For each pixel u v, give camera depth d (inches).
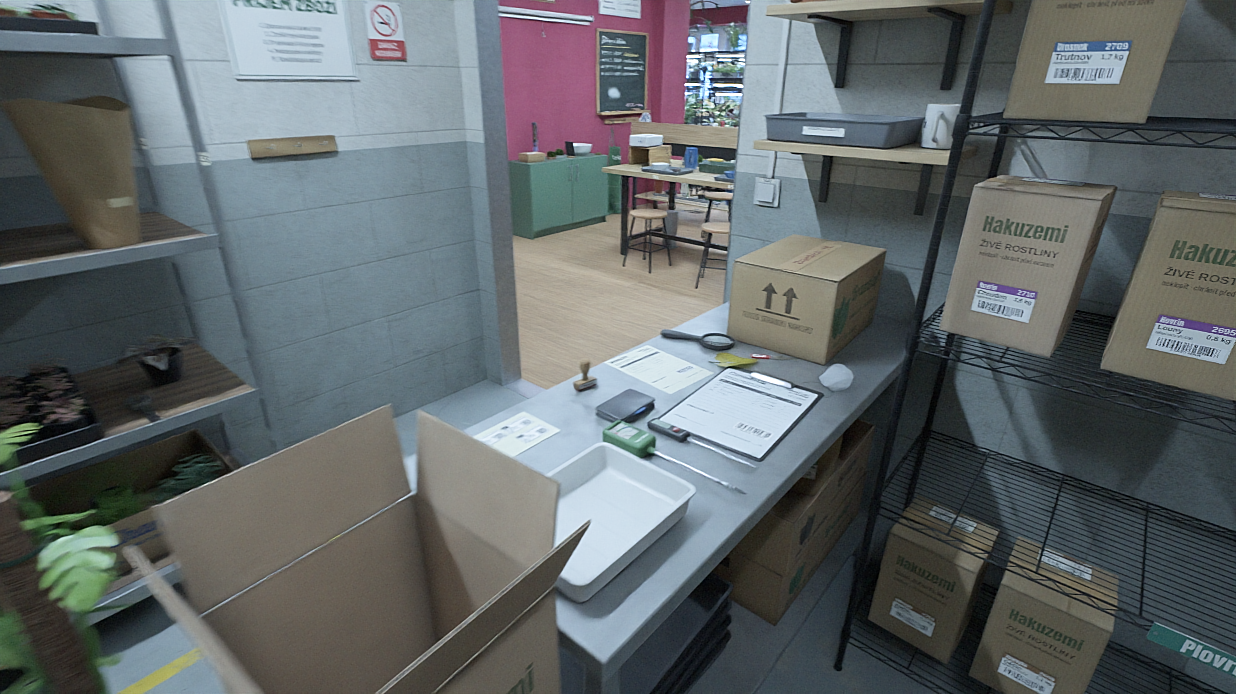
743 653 55.46
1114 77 37.90
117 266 73.07
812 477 65.25
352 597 28.53
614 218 268.96
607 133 267.02
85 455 57.07
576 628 28.40
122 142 55.70
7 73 61.93
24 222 65.08
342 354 98.51
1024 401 60.08
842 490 64.24
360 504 27.73
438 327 111.61
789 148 57.50
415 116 96.99
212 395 67.39
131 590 63.15
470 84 100.16
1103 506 54.69
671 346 58.55
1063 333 46.69
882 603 61.09
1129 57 37.23
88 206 55.10
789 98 66.25
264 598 24.93
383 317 102.38
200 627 19.96
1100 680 62.73
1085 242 41.19
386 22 89.24
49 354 70.46
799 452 42.03
